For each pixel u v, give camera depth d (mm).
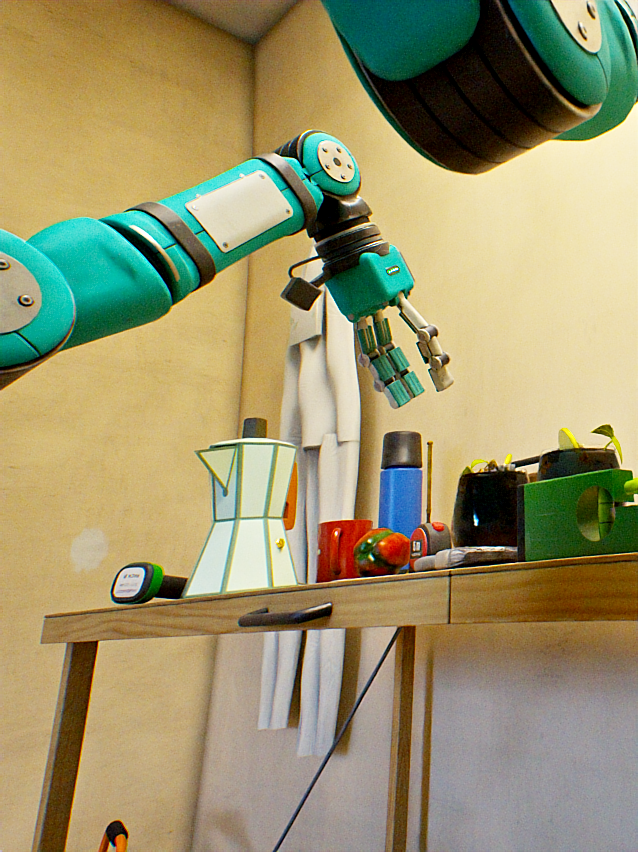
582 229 1352
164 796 1921
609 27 372
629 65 386
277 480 1051
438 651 1447
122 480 1965
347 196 731
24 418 1850
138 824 1877
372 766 1525
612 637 1169
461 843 1325
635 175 1281
